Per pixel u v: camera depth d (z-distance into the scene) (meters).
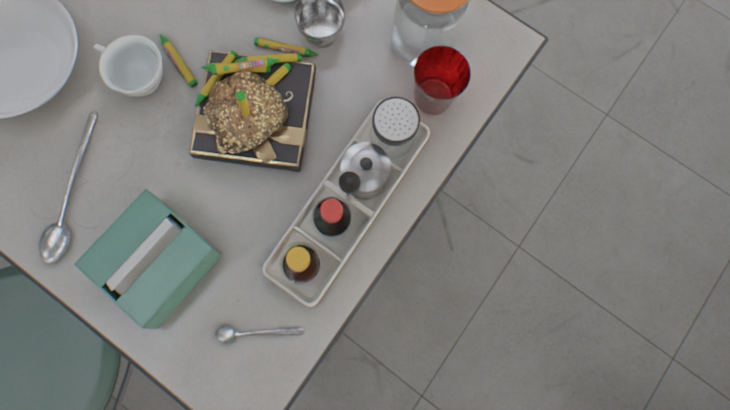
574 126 1.994
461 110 1.215
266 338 1.112
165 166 1.185
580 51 2.055
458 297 1.865
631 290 1.874
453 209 1.927
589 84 2.028
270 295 1.130
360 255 1.147
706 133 1.991
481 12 1.265
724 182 1.954
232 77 1.157
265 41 1.234
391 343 1.833
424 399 1.798
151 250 1.081
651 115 2.004
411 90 1.224
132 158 1.188
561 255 1.897
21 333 1.387
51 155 1.189
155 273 1.051
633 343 1.839
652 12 2.090
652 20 2.083
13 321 1.392
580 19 2.082
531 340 1.838
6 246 1.149
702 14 2.089
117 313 1.121
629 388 1.810
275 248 1.127
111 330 1.115
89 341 1.382
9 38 1.233
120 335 1.113
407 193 1.175
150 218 1.073
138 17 1.258
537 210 1.929
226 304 1.126
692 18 2.085
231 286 1.133
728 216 1.929
